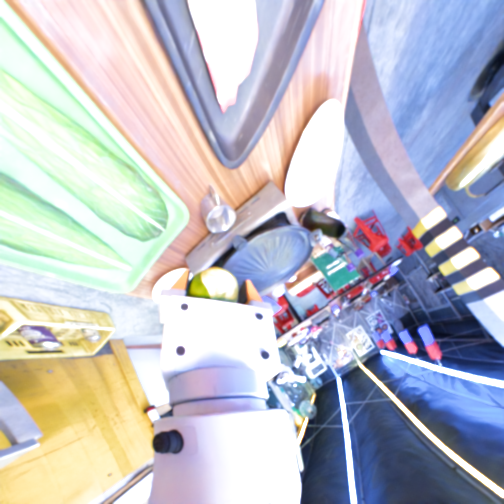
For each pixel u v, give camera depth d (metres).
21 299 0.895
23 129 0.198
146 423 1.322
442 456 1.528
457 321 3.817
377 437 2.541
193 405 0.087
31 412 0.966
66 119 0.196
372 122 0.583
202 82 0.213
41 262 0.267
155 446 0.059
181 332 0.096
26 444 0.661
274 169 0.311
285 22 0.224
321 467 2.772
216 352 0.103
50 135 0.201
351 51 0.276
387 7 0.819
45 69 0.185
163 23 0.183
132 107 0.206
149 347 1.983
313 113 0.286
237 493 0.063
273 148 0.284
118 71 0.195
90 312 1.049
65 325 0.923
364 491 1.700
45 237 0.249
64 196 0.228
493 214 2.217
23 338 1.059
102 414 1.122
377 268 5.455
